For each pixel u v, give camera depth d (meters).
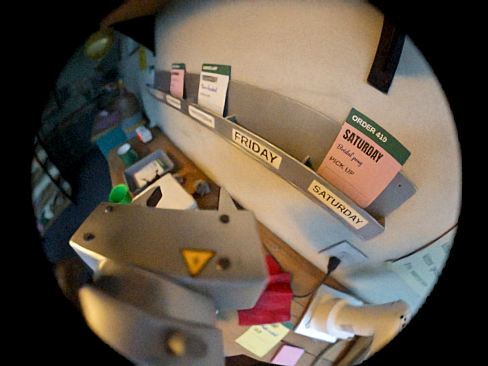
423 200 0.090
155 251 0.051
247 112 0.249
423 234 0.094
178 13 0.169
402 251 0.136
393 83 0.072
